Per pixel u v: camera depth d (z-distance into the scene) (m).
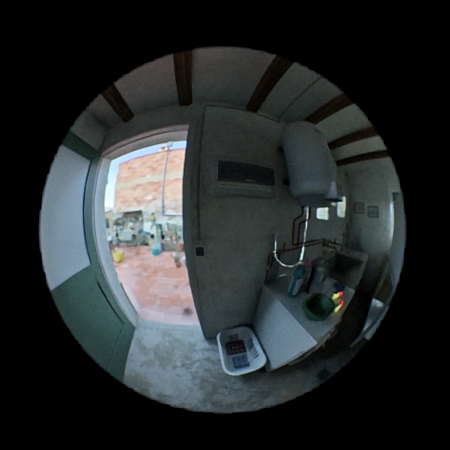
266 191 0.549
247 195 0.545
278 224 0.658
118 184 3.708
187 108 0.409
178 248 3.499
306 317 0.270
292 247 0.714
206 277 0.617
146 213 4.387
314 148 0.286
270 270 0.699
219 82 0.205
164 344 0.518
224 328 0.731
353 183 0.762
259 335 0.554
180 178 4.483
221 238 0.600
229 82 0.204
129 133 0.350
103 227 0.554
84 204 0.275
